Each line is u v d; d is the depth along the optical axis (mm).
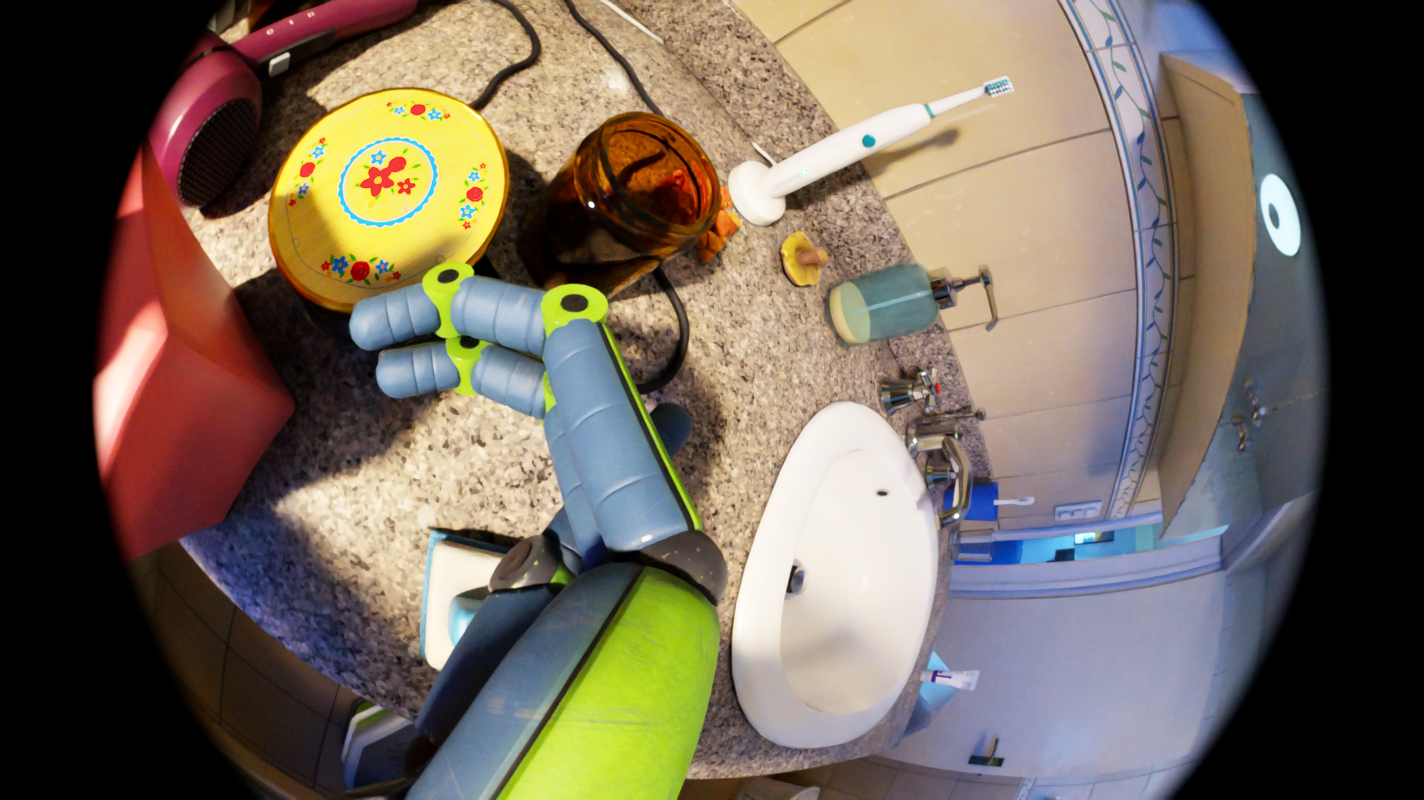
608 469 65
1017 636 1029
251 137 59
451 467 158
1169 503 322
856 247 425
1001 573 1293
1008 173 286
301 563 93
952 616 1297
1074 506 592
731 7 255
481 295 84
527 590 72
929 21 209
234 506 70
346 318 97
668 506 63
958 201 340
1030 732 697
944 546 626
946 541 637
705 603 52
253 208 82
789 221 392
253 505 80
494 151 135
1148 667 471
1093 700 586
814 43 275
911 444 512
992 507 554
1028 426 521
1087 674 685
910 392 452
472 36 170
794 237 361
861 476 495
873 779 1043
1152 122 135
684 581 53
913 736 1022
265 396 70
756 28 274
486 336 88
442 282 83
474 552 142
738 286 317
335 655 89
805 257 357
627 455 66
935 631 583
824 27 257
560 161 220
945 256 398
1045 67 180
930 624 560
